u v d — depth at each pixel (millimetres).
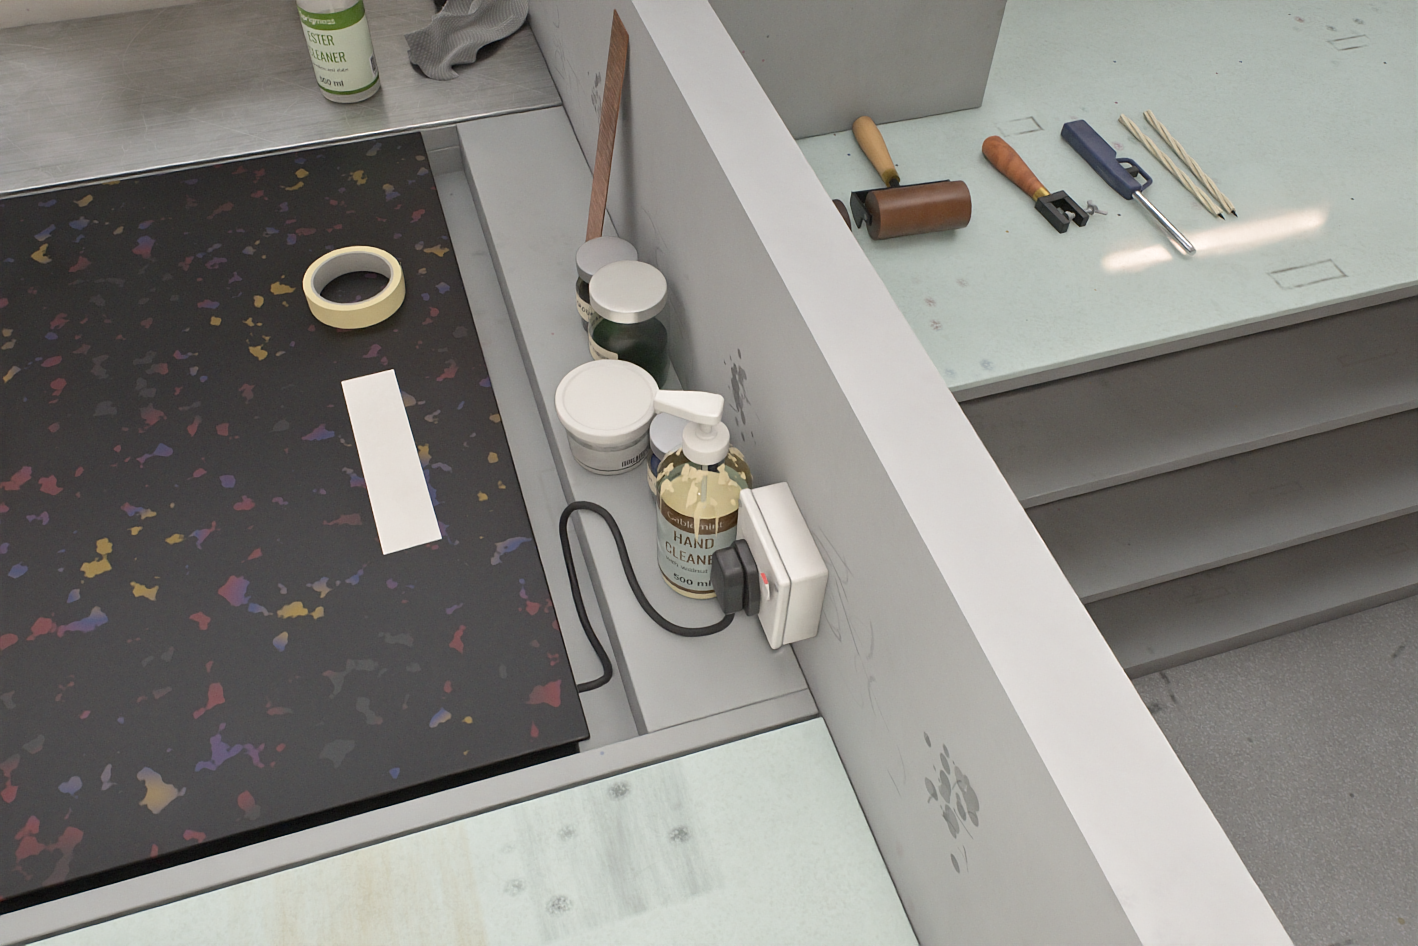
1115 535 1661
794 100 1278
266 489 988
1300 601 1940
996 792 578
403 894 772
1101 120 1358
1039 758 522
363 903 768
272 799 812
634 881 780
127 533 956
